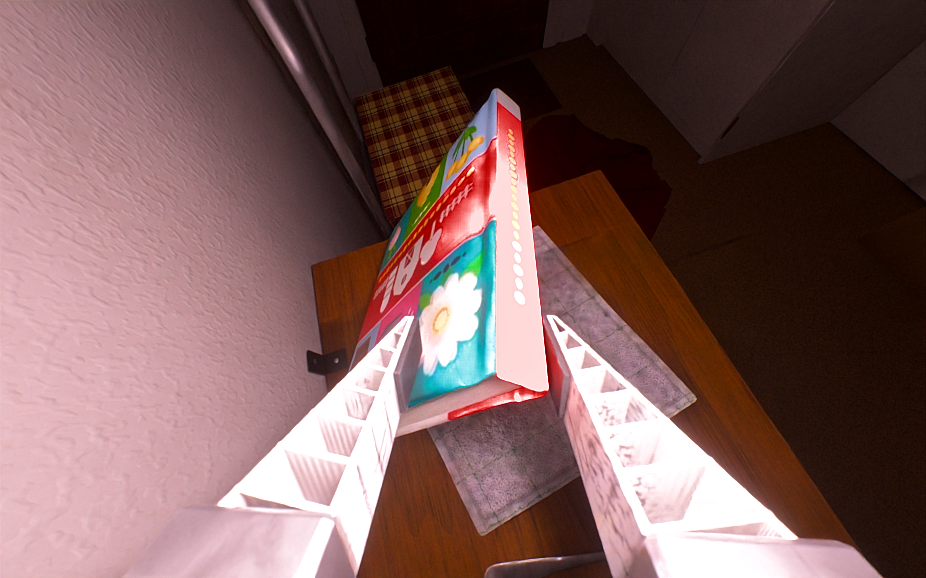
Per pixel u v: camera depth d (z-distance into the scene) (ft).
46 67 0.604
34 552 0.396
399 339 0.344
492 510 0.952
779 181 3.847
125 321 0.595
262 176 1.337
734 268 3.508
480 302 0.348
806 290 3.320
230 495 0.181
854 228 3.508
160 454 0.580
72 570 0.423
